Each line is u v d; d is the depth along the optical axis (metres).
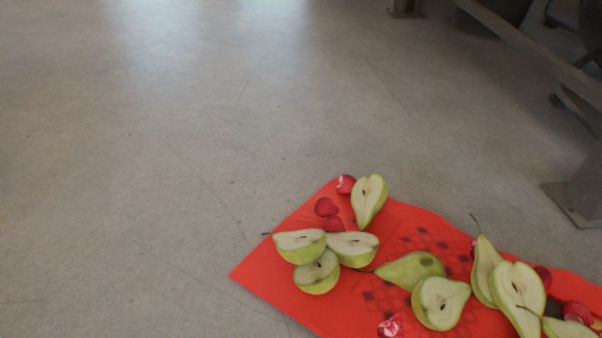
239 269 0.542
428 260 0.509
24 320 0.474
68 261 0.542
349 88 0.966
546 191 0.693
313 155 0.751
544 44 1.262
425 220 0.607
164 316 0.486
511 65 1.120
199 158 0.730
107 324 0.474
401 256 0.554
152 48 1.106
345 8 1.455
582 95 0.666
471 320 0.483
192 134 0.788
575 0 1.689
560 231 0.623
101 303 0.495
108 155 0.726
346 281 0.525
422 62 1.107
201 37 1.181
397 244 0.569
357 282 0.524
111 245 0.567
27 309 0.485
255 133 0.800
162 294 0.509
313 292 0.485
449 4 1.557
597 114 0.921
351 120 0.853
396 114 0.880
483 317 0.485
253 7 1.419
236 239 0.585
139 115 0.835
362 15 1.401
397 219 0.605
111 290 0.510
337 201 0.645
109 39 1.144
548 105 0.945
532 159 0.771
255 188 0.673
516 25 1.261
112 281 0.521
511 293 0.440
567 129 0.863
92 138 0.765
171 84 0.946
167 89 0.926
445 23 1.376
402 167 0.734
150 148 0.748
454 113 0.895
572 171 0.746
